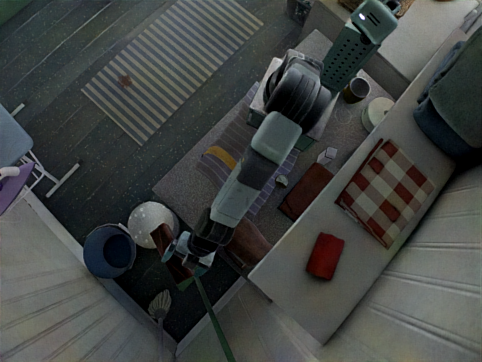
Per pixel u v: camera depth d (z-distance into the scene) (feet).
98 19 7.551
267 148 1.950
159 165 7.086
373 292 2.182
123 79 7.289
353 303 2.223
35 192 6.745
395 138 2.463
